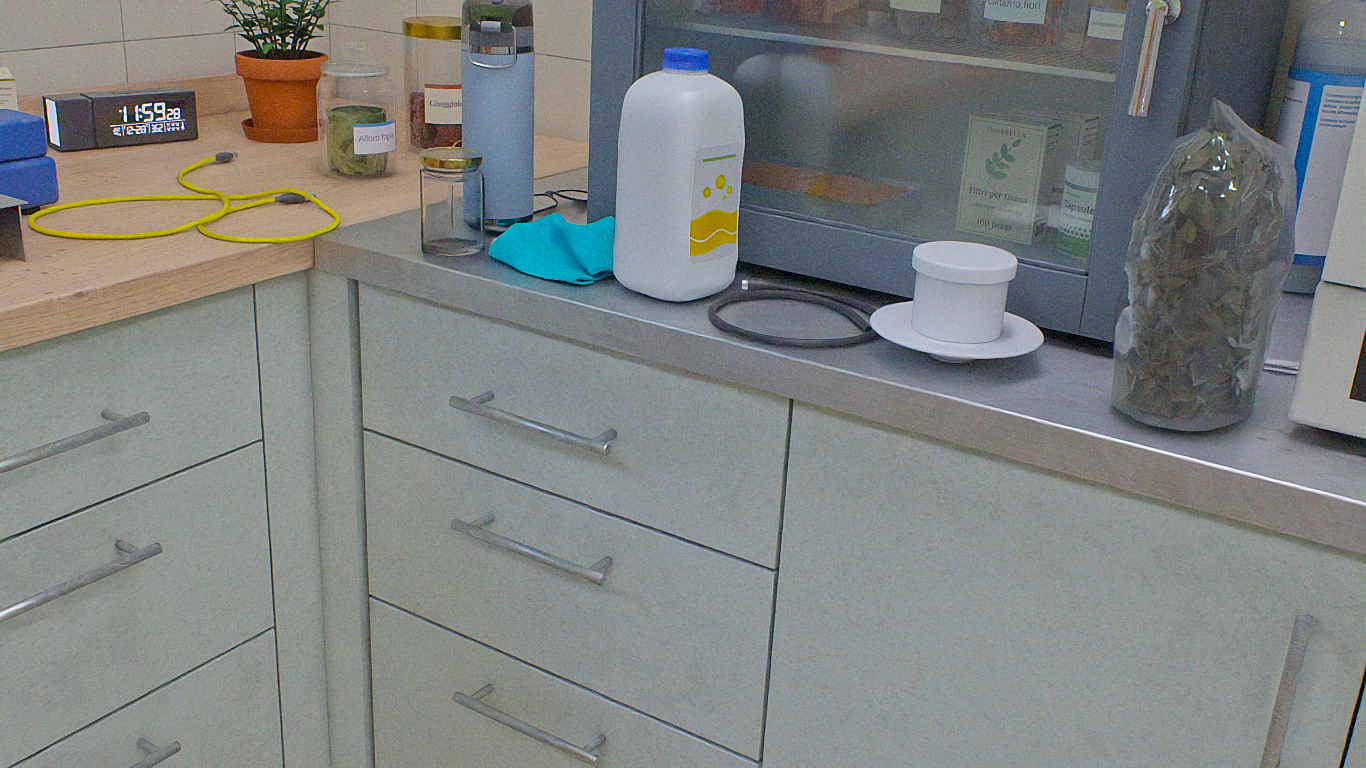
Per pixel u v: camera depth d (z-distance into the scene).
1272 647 1.054
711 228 1.305
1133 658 1.121
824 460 1.235
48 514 1.327
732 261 1.344
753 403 1.261
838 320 1.304
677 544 1.358
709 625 1.364
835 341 1.222
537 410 1.413
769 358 1.213
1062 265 1.241
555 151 1.987
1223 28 1.195
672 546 1.362
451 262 1.423
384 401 1.539
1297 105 1.415
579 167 1.894
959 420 1.127
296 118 1.948
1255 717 1.077
